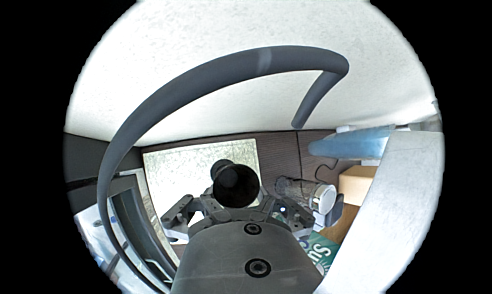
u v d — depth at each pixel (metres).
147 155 0.226
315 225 0.406
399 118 0.200
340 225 2.132
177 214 0.078
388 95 0.076
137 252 0.122
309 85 0.095
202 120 0.163
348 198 0.442
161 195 0.236
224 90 0.092
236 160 0.316
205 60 0.050
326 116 0.232
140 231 0.162
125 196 0.157
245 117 0.189
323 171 0.455
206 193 0.130
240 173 0.215
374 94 0.089
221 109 0.136
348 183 0.447
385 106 0.122
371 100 0.111
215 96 0.100
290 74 0.077
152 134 0.161
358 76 0.063
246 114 0.173
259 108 0.154
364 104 0.134
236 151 0.316
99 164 0.067
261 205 0.105
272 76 0.079
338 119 0.271
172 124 0.146
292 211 0.107
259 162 0.344
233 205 0.159
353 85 0.082
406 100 0.060
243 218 0.091
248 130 0.316
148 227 0.179
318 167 0.436
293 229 0.084
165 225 0.063
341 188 0.487
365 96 0.102
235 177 0.230
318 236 0.155
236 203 0.166
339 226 2.113
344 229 2.280
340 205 0.362
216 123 0.195
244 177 0.205
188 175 0.268
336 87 0.093
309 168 0.420
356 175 0.412
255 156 0.336
